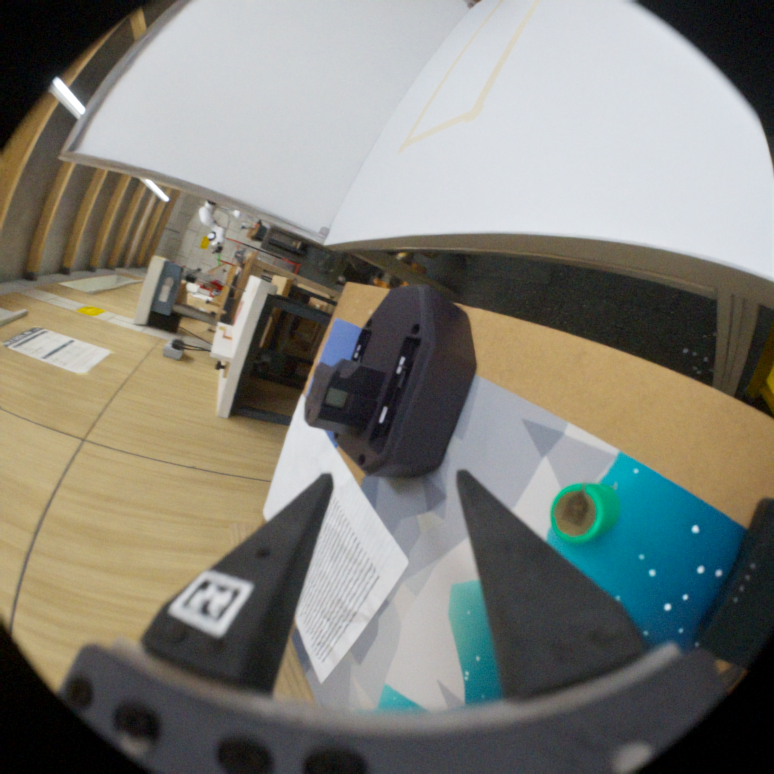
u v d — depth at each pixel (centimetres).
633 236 13.2
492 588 5.8
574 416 15.2
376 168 52.5
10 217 56.4
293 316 162.8
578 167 16.8
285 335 164.4
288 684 26.8
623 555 10.7
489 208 24.0
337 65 47.9
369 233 44.4
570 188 17.3
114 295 161.8
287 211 60.0
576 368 15.7
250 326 88.0
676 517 9.2
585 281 93.7
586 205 16.1
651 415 11.7
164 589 32.4
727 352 17.0
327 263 343.9
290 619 5.8
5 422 31.2
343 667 24.0
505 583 5.5
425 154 37.1
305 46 42.2
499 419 19.1
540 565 5.9
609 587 10.6
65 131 63.8
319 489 10.1
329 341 46.0
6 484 22.9
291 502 9.2
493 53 29.6
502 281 126.4
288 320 162.8
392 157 47.4
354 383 20.5
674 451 10.3
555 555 6.1
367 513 27.7
